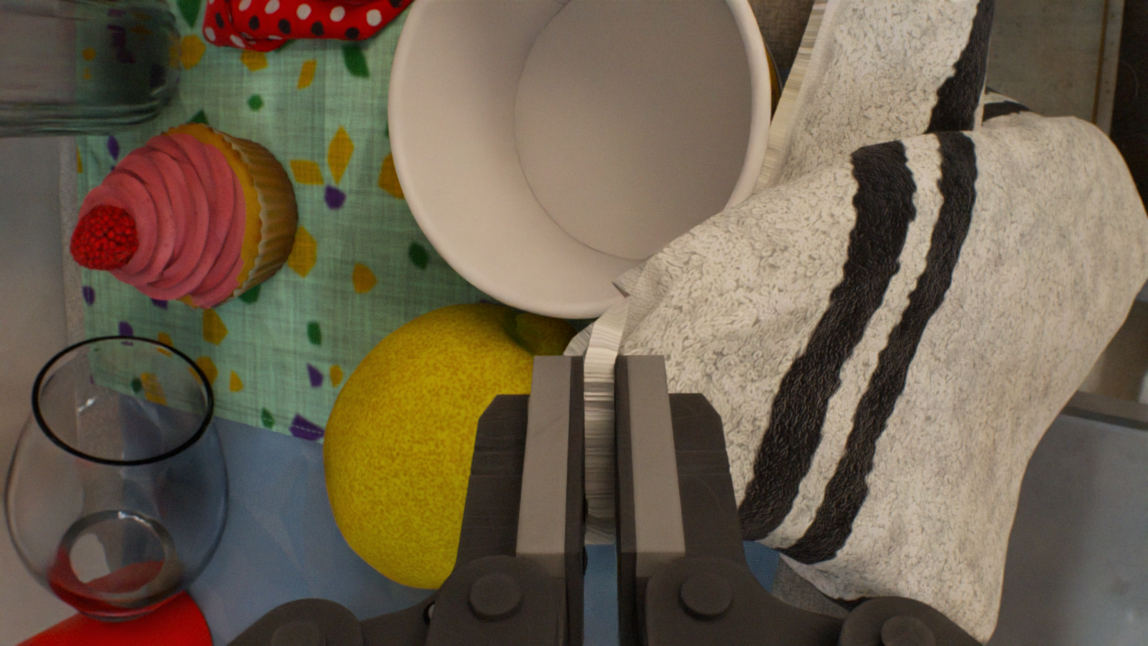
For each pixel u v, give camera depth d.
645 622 0.081
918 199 0.170
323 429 0.329
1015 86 0.969
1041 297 0.212
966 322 0.188
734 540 0.095
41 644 0.324
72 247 0.255
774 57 0.240
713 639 0.079
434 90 0.230
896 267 0.164
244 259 0.291
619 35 0.248
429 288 0.298
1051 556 0.280
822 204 0.155
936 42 0.212
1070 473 0.274
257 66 0.312
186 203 0.274
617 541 0.109
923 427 0.189
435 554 0.234
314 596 0.350
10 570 0.415
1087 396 0.307
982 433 0.211
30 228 0.406
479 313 0.244
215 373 0.348
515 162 0.267
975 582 0.213
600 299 0.207
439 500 0.226
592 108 0.256
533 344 0.237
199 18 0.320
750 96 0.237
